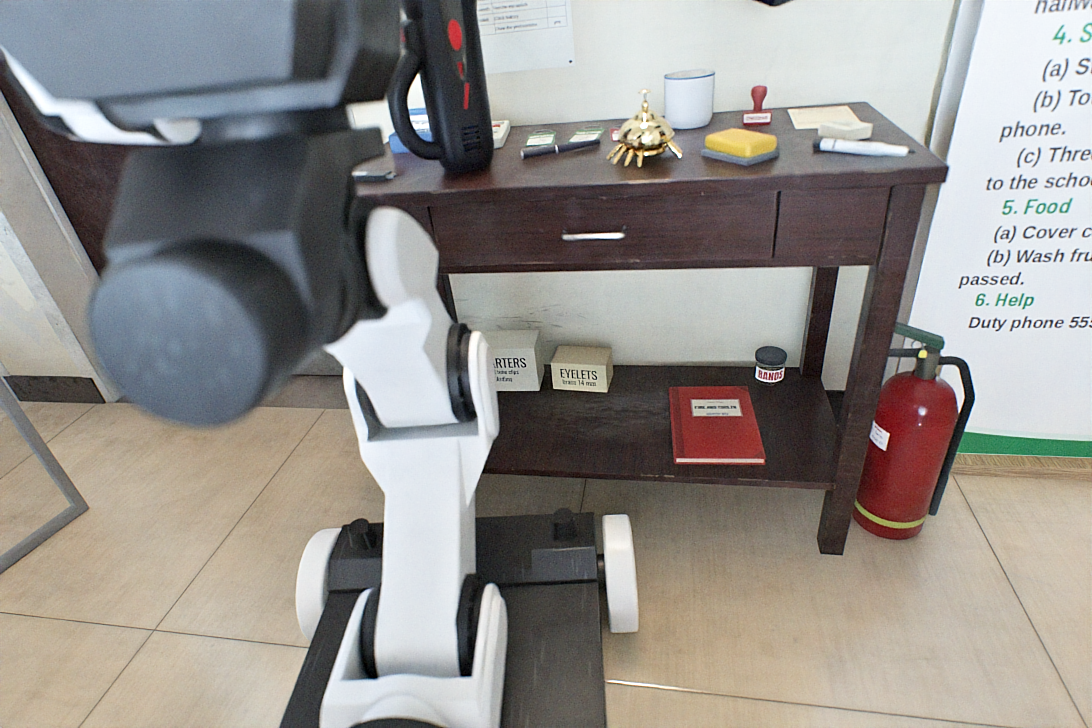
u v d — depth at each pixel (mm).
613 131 1129
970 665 1006
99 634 1230
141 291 354
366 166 1101
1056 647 1016
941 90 1122
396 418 846
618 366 1516
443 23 873
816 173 820
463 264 1013
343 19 410
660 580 1204
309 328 416
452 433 879
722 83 1178
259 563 1344
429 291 655
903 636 1059
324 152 442
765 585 1171
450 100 924
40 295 1773
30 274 1736
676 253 939
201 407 382
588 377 1418
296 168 406
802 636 1077
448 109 930
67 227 1806
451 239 992
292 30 356
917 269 1249
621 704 1010
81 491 1615
